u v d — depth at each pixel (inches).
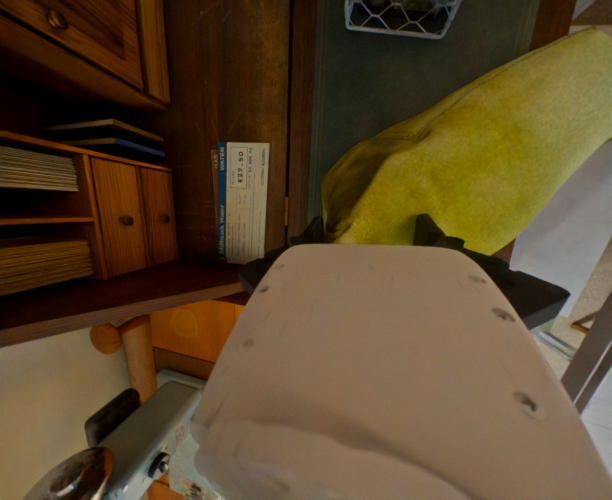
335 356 2.04
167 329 18.55
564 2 8.83
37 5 8.34
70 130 13.25
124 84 11.90
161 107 14.29
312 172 12.83
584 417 13.56
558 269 26.26
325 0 10.98
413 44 10.38
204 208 15.38
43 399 15.83
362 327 2.31
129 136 14.14
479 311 2.43
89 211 11.06
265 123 13.03
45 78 11.38
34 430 15.50
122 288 10.88
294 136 12.71
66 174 10.40
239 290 12.59
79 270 11.18
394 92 10.97
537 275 26.95
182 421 15.29
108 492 11.11
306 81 11.97
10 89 12.50
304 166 12.90
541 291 3.40
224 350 2.51
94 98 13.40
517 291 3.47
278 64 12.18
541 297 3.29
